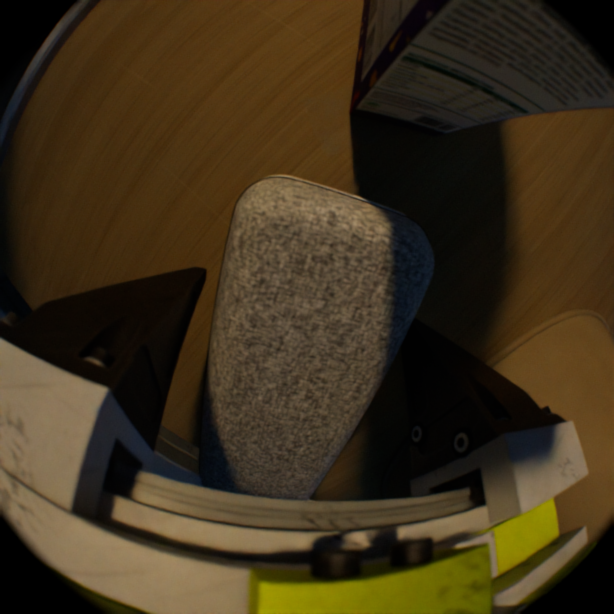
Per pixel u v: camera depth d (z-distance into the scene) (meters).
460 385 0.066
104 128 0.085
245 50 0.079
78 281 0.112
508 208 0.107
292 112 0.091
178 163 0.096
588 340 0.111
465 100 0.050
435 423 0.072
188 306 0.082
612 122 0.078
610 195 0.100
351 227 0.068
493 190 0.104
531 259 0.117
